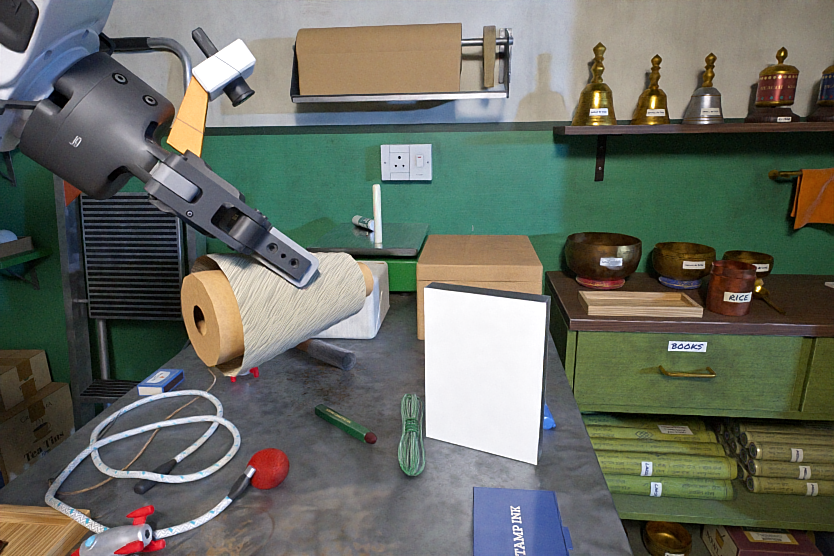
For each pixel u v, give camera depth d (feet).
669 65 3.911
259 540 1.469
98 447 1.869
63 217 4.374
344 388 2.326
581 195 4.234
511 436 1.787
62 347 5.154
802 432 3.975
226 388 2.343
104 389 4.588
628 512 3.712
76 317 4.520
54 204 4.748
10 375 4.646
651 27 3.856
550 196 4.263
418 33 3.640
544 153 4.177
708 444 3.919
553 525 1.446
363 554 1.414
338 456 1.841
